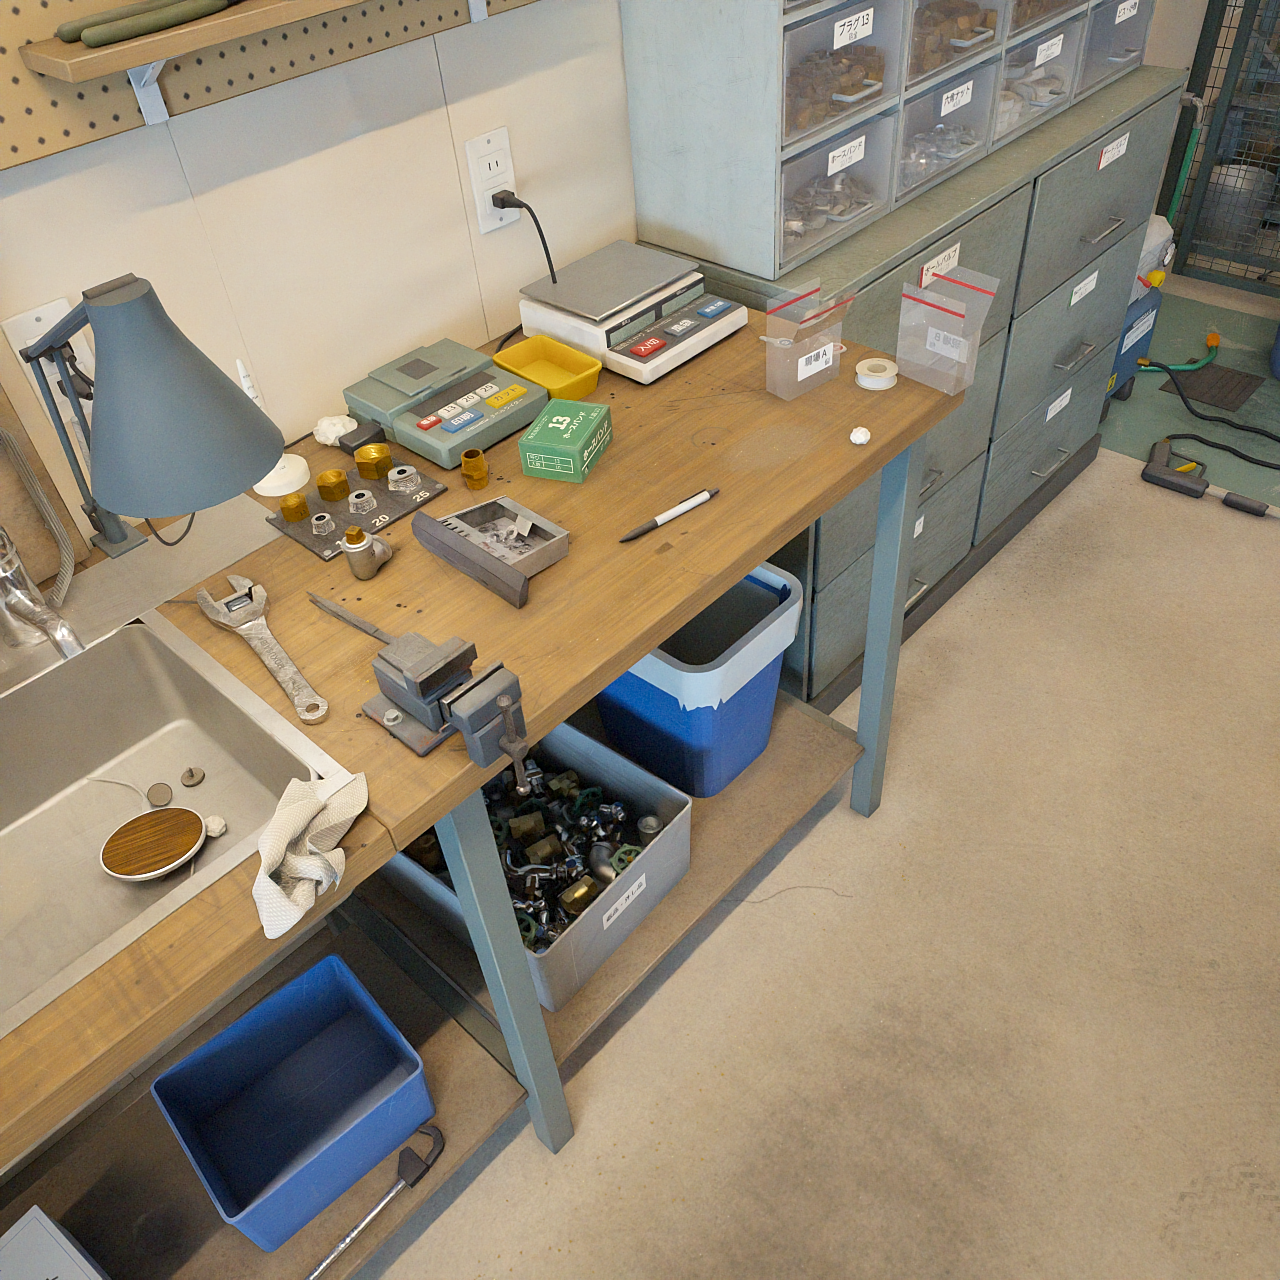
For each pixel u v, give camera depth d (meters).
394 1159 1.344
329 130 1.217
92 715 1.113
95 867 1.052
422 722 0.938
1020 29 1.714
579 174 1.517
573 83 1.441
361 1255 1.265
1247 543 2.373
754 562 1.140
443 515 1.202
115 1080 0.886
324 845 0.853
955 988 1.649
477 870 1.056
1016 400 2.124
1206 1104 1.495
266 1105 1.403
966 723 2.044
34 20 0.947
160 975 0.794
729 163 1.453
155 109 1.046
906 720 2.060
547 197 1.492
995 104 1.753
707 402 1.342
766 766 1.771
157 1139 1.384
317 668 1.030
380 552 1.122
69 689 1.081
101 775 1.142
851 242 1.592
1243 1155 1.442
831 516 1.749
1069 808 1.881
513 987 1.210
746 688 1.611
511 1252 1.419
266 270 1.233
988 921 1.729
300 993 1.411
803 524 1.184
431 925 1.592
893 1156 1.474
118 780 1.129
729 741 1.662
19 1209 1.332
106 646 1.091
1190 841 1.813
